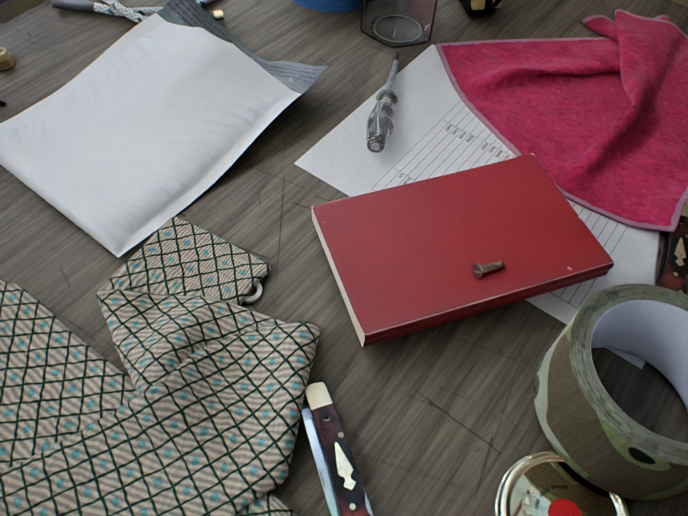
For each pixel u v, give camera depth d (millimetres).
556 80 553
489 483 344
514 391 377
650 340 377
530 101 532
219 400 349
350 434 356
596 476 331
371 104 522
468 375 382
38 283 404
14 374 361
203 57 491
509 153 497
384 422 361
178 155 463
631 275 432
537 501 335
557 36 597
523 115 521
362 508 321
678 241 436
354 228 415
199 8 557
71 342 376
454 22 601
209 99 483
